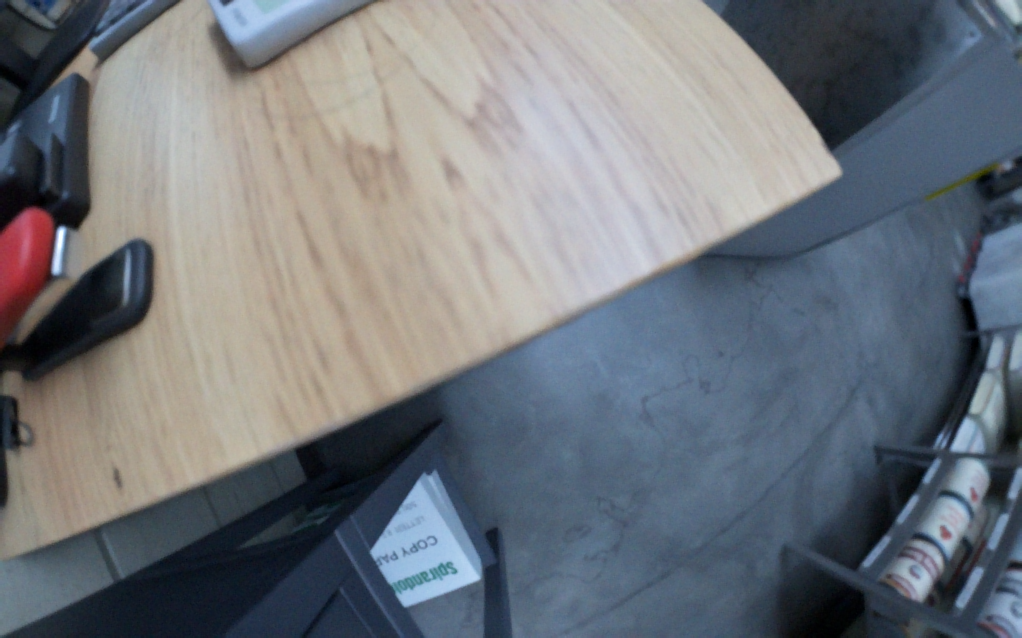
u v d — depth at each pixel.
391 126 0.109
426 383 0.097
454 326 0.098
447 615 0.734
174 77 0.121
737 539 0.747
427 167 0.106
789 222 0.597
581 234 0.102
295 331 0.098
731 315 0.843
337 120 0.110
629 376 0.824
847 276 0.860
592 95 0.110
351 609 0.160
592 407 0.814
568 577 0.749
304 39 0.119
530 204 0.103
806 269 0.863
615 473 0.789
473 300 0.099
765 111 0.112
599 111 0.109
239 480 0.488
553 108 0.109
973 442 0.455
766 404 0.804
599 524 0.770
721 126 0.109
